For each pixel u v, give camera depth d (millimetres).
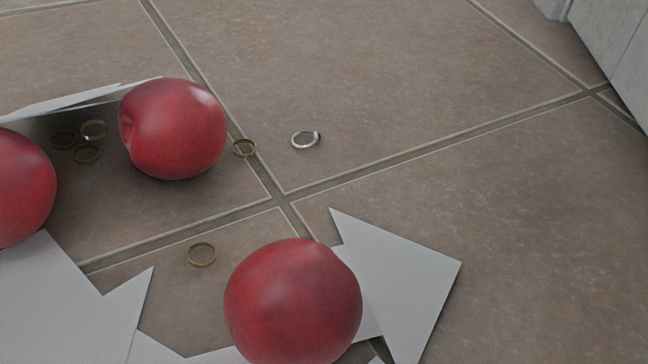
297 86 532
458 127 510
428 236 425
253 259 319
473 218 440
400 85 544
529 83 560
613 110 544
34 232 385
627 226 447
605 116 534
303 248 319
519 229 436
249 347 308
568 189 468
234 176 451
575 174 481
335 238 417
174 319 366
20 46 538
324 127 497
